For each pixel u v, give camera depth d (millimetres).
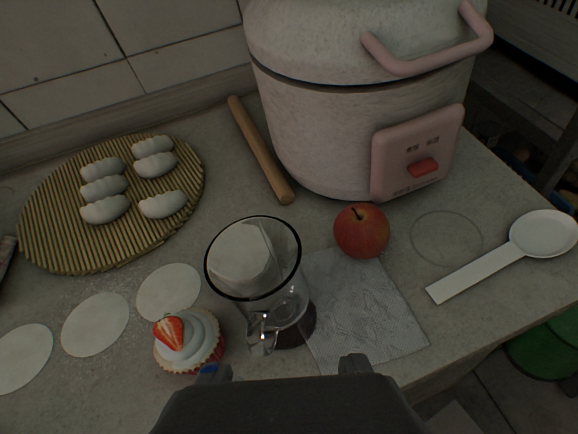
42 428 340
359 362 126
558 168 515
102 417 340
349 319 371
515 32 616
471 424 429
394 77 309
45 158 594
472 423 429
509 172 472
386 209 457
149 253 454
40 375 372
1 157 568
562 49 550
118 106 581
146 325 394
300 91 337
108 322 399
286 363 352
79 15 487
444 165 408
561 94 558
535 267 386
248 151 555
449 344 347
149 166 504
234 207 487
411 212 449
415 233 430
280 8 322
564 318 825
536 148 963
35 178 570
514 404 1007
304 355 355
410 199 462
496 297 370
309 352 357
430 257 407
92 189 483
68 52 513
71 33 498
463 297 374
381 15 293
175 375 357
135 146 530
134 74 569
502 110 572
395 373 336
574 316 819
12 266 465
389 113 338
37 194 528
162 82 594
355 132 356
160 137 536
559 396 1007
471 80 612
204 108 637
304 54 309
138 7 506
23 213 507
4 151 563
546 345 888
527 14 583
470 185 466
